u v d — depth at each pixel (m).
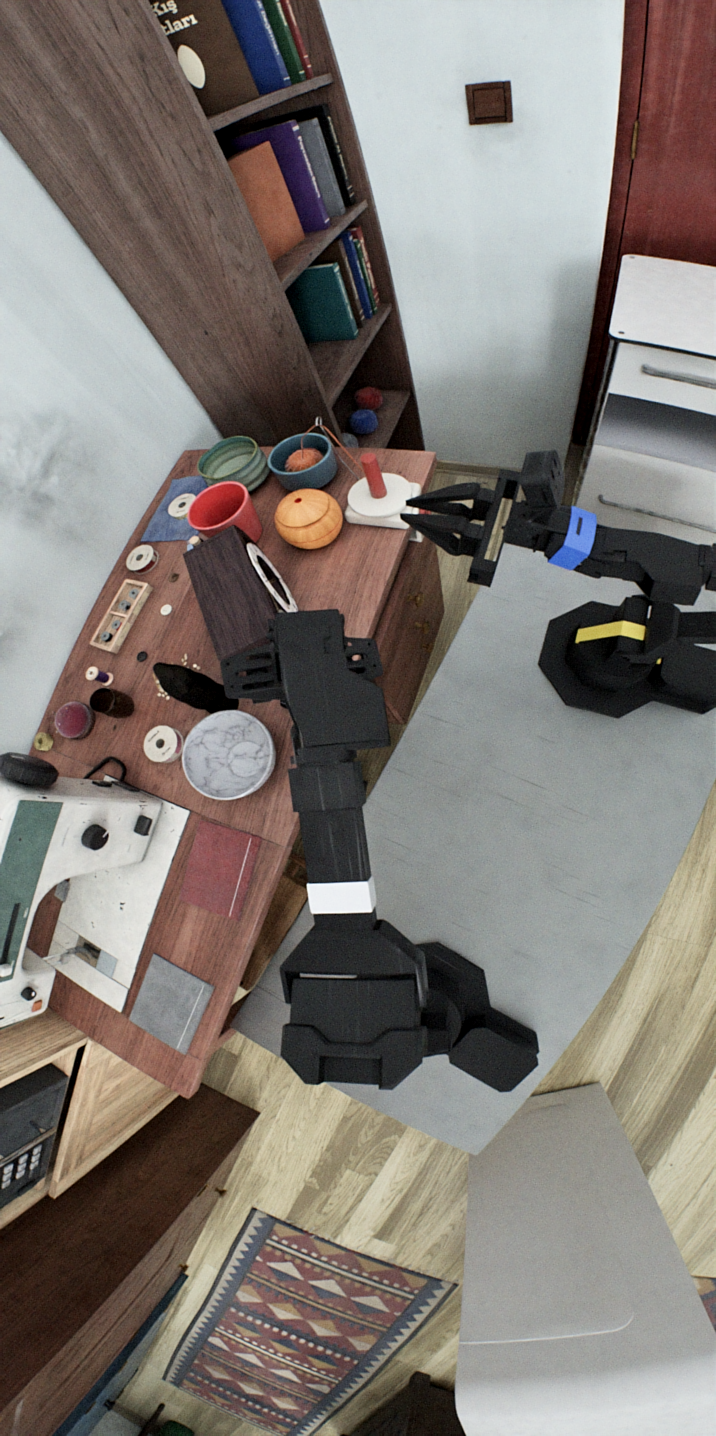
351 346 0.853
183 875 0.624
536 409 1.124
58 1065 0.606
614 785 0.605
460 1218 0.879
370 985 0.281
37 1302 0.349
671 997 0.946
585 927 0.565
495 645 0.706
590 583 0.687
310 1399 0.646
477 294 0.809
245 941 0.575
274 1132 1.109
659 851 0.562
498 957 0.587
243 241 0.444
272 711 0.650
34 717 0.774
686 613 0.472
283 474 0.681
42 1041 0.571
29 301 0.455
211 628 0.563
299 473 0.673
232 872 0.602
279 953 0.672
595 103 0.310
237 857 0.605
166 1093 0.952
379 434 1.153
